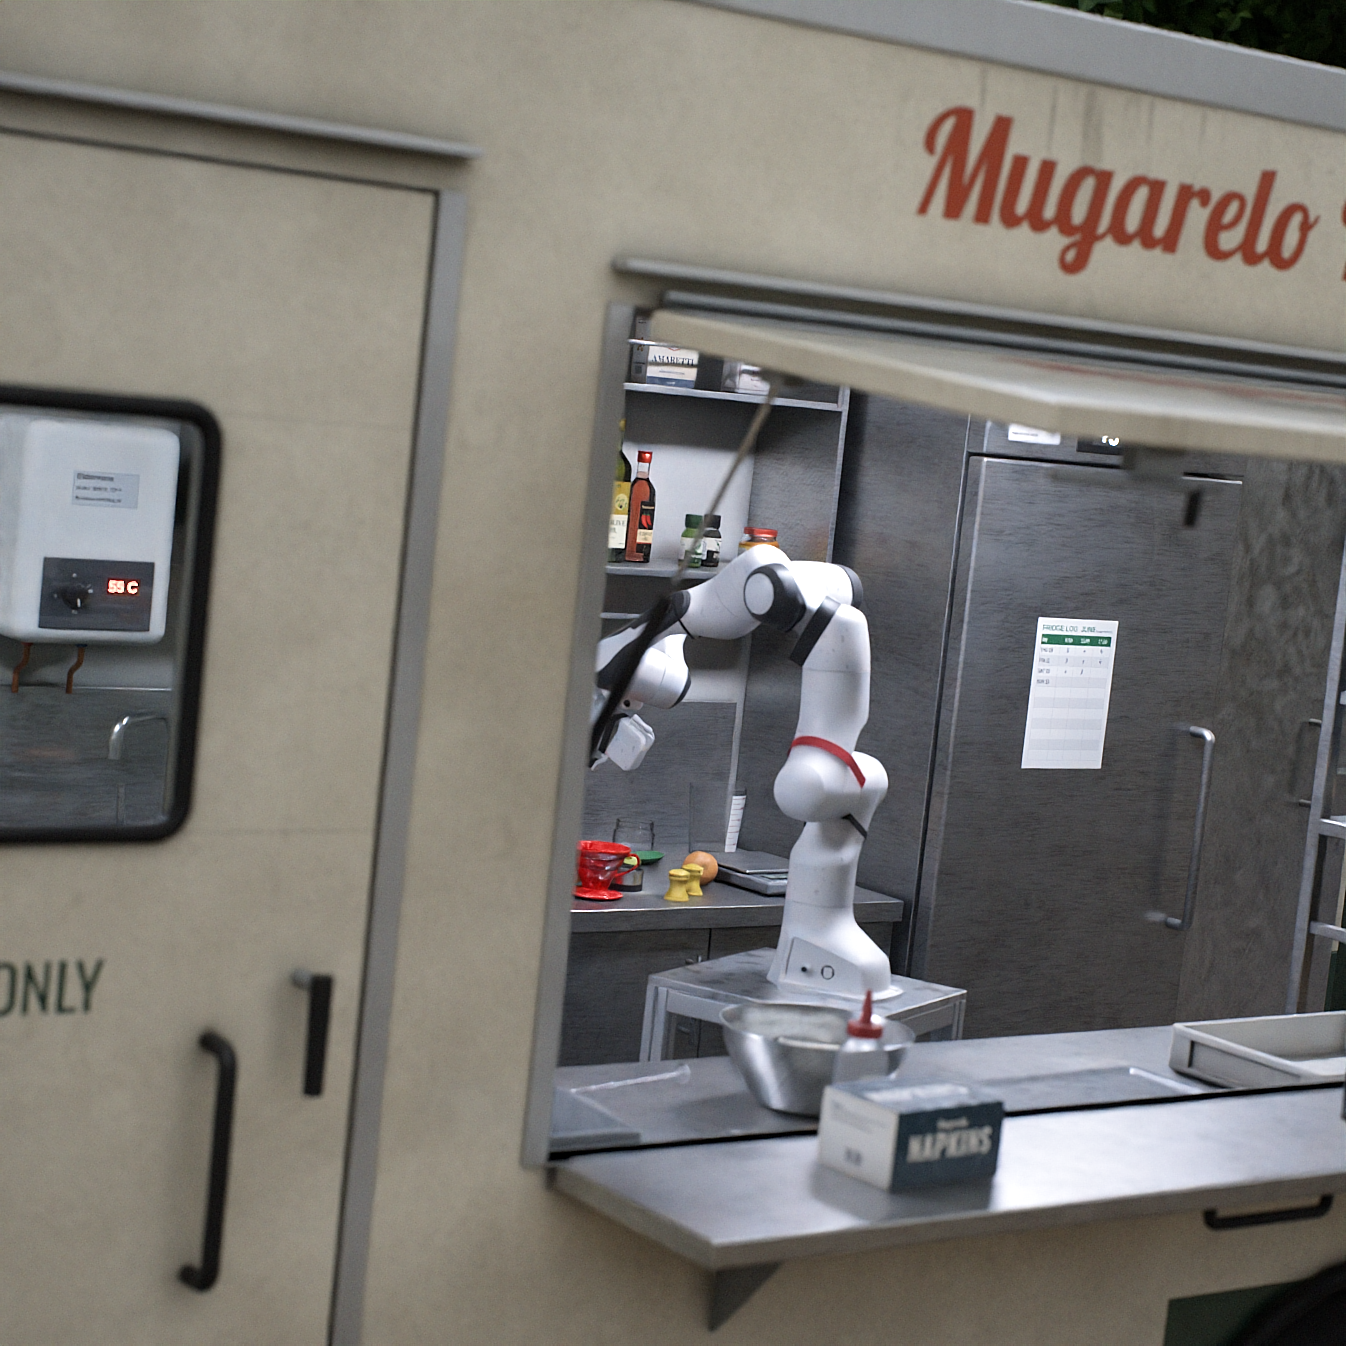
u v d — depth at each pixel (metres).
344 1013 2.844
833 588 4.620
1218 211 3.380
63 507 4.688
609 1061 5.052
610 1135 3.240
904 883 5.412
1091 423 2.429
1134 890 5.650
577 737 2.953
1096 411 2.429
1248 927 6.717
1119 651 5.530
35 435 4.650
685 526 5.484
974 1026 5.453
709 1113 3.644
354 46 2.694
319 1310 2.878
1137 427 2.461
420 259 2.769
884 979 4.576
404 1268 2.930
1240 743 6.604
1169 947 5.732
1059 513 5.386
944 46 3.097
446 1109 2.931
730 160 2.963
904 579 5.434
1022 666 5.388
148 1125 2.735
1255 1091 3.690
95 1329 2.734
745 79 2.959
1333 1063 4.281
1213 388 3.073
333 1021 2.838
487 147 2.794
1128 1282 3.562
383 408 2.769
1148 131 3.297
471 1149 2.957
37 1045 2.656
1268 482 6.530
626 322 2.913
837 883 4.574
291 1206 2.841
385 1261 2.915
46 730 4.954
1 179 2.514
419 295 2.774
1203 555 5.625
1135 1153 3.285
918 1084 3.141
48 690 4.945
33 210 2.535
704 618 4.743
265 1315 2.842
